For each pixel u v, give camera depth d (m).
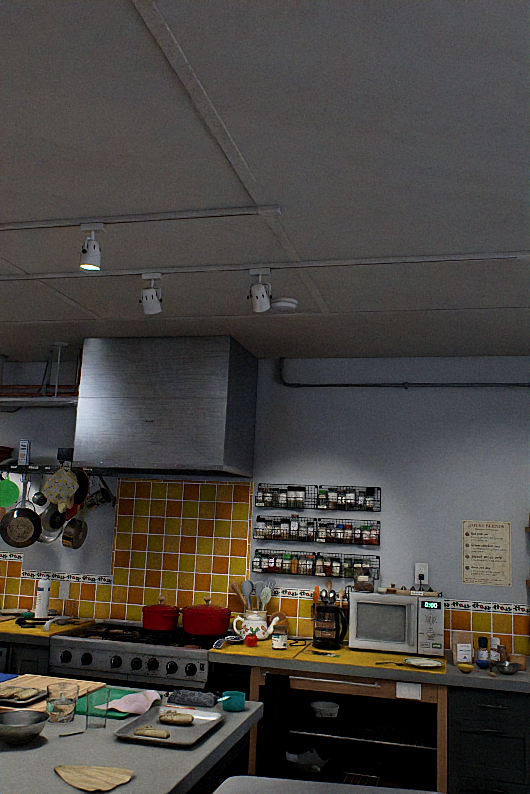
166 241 2.708
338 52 1.571
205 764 2.024
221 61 1.621
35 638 3.943
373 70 1.628
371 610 3.889
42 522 4.401
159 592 4.530
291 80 1.679
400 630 3.833
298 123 1.860
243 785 1.732
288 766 3.698
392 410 4.376
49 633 3.943
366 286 3.121
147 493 4.664
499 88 1.674
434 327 3.719
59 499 4.145
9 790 1.721
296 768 3.655
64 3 1.457
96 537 4.710
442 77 1.643
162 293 3.351
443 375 4.336
